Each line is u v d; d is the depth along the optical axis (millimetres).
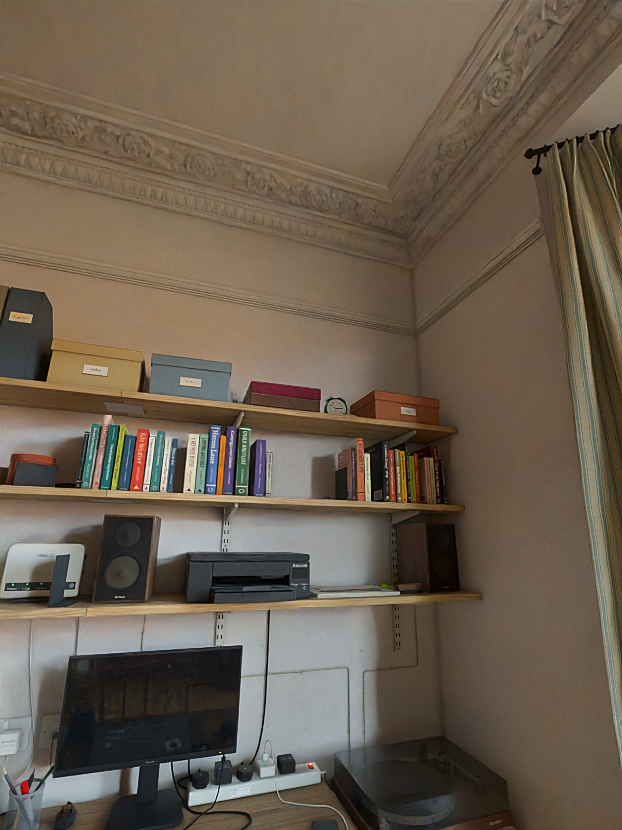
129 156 1686
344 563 1636
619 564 991
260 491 1371
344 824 1089
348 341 1928
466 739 1463
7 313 1250
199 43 1313
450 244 1871
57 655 1262
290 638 1495
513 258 1486
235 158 1692
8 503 1327
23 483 1162
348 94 1463
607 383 1141
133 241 1713
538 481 1289
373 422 1564
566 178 1290
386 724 1522
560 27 1248
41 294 1296
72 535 1361
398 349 2011
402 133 1602
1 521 1308
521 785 1229
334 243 2039
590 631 1082
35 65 1376
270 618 1492
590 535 1011
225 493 1337
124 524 1198
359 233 2059
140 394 1312
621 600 968
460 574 1586
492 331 1554
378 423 1570
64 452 1419
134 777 1242
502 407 1467
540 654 1217
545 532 1246
